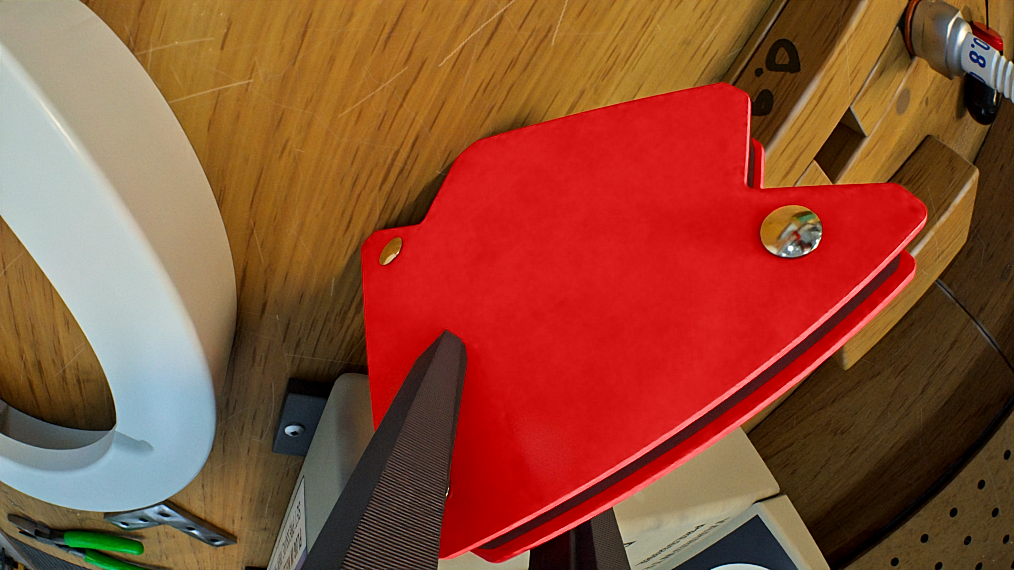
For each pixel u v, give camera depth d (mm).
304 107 89
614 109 79
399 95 94
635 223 62
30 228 50
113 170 56
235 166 92
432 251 92
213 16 70
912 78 92
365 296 100
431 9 84
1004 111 158
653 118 71
